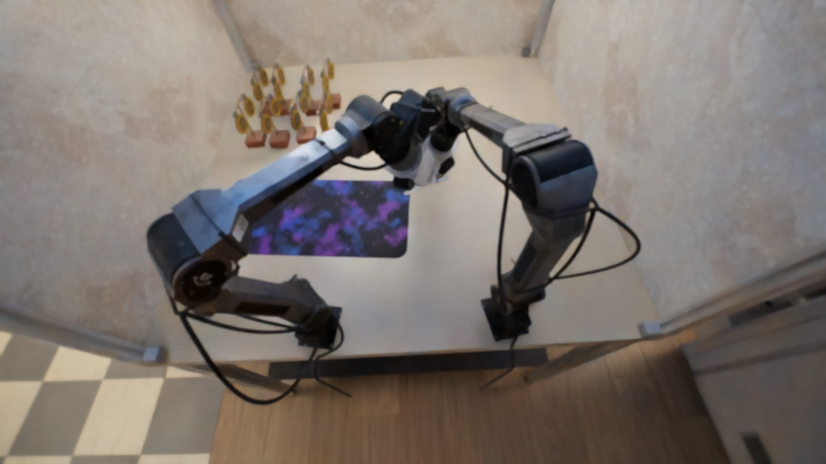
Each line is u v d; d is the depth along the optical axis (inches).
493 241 31.94
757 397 44.72
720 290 20.69
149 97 29.61
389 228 33.09
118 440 53.54
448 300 28.86
